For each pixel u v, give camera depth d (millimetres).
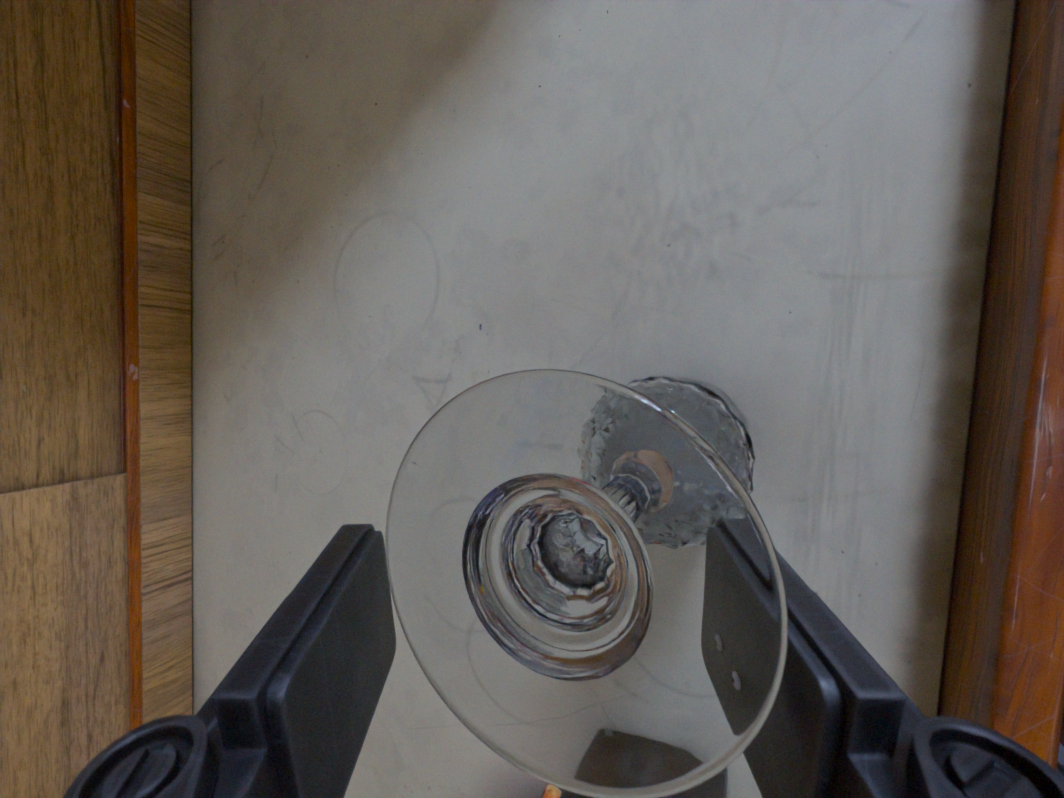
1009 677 143
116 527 366
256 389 364
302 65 326
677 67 212
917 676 180
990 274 165
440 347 280
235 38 359
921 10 172
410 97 283
